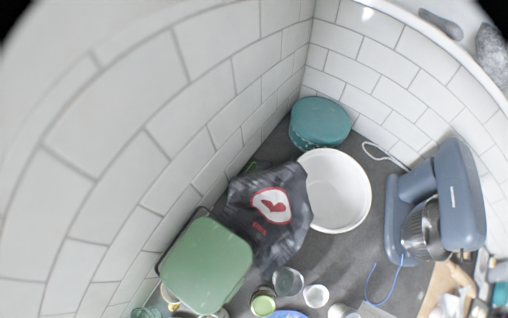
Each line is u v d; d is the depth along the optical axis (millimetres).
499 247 318
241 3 186
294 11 295
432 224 434
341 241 534
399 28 243
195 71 226
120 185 223
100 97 130
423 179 418
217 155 438
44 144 93
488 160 260
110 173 196
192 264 347
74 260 178
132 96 167
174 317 442
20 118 56
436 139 421
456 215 251
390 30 268
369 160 638
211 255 354
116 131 174
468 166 243
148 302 474
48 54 52
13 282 63
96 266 230
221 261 349
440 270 432
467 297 345
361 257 509
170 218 398
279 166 477
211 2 151
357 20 306
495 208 298
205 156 393
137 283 385
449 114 317
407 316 404
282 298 479
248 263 346
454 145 279
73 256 175
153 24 122
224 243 362
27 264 91
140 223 306
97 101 129
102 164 177
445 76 245
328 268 505
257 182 470
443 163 321
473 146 297
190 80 232
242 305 476
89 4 51
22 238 85
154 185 294
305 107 595
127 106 169
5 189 57
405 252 465
